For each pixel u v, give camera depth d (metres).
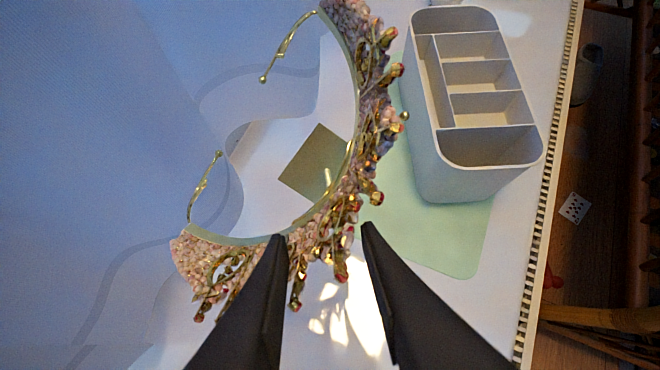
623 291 0.561
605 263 0.851
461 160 0.373
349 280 0.354
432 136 0.315
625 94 1.082
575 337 0.678
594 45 1.107
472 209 0.384
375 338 0.329
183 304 0.347
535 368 0.754
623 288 0.563
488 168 0.292
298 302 0.104
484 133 0.322
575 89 1.031
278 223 0.383
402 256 0.362
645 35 0.733
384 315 0.079
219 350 0.069
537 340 0.778
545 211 0.487
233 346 0.069
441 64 0.349
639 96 0.667
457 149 0.349
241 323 0.075
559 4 0.533
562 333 0.684
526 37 0.503
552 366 0.755
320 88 0.468
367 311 0.340
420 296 0.076
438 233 0.373
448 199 0.374
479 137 0.328
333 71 0.482
